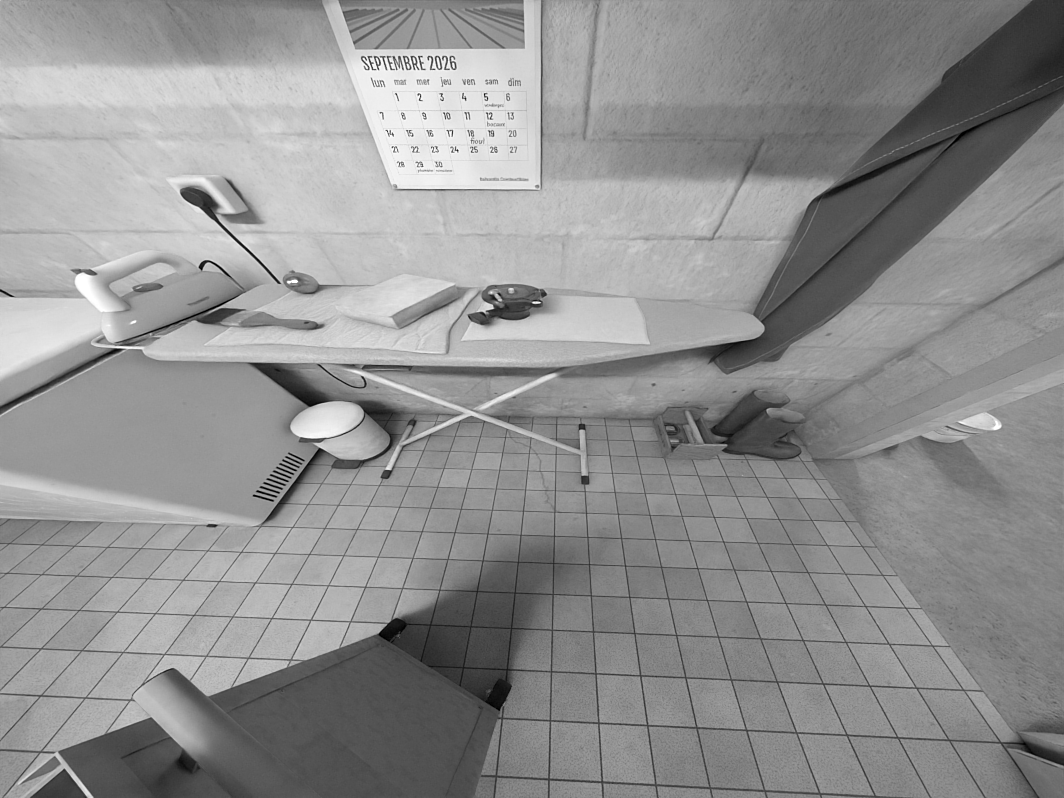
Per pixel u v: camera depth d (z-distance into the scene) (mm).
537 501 1127
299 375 1201
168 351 526
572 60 443
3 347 581
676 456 1238
